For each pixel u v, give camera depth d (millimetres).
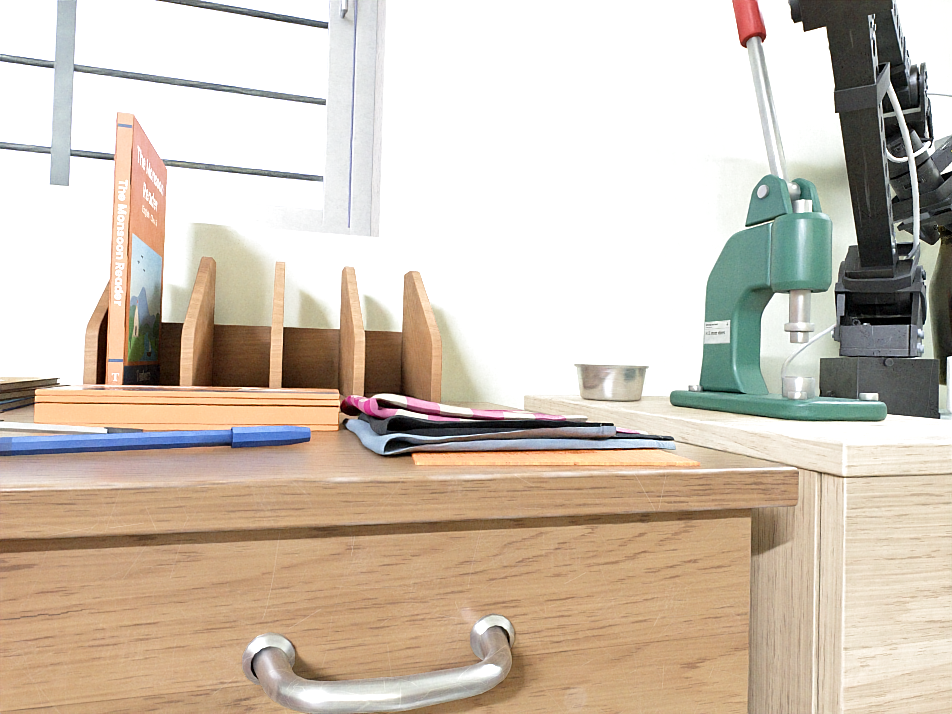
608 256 899
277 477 259
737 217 960
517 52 864
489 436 333
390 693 237
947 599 384
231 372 715
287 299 777
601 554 312
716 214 950
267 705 268
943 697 382
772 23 982
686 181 936
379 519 267
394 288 814
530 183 867
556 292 876
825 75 1009
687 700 324
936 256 1069
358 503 265
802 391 553
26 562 244
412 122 823
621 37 909
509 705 298
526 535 301
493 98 854
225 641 264
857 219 710
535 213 869
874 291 754
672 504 306
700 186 942
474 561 294
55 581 247
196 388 456
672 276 927
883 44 763
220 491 250
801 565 391
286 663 253
